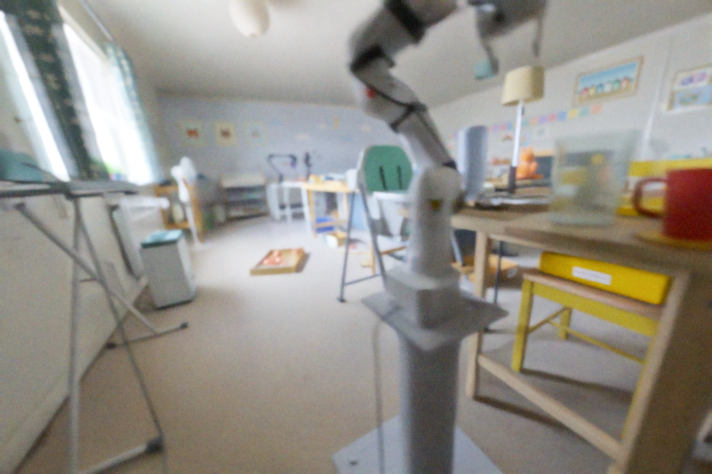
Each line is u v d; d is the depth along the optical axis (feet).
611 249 1.145
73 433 2.553
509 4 1.198
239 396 3.346
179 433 2.903
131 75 8.430
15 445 2.677
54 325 3.620
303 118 19.690
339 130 21.284
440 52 12.301
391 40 1.365
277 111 18.703
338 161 21.833
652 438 1.205
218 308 5.681
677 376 1.095
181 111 16.050
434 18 1.263
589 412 2.843
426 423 1.792
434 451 1.857
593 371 3.381
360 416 2.967
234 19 7.377
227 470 2.503
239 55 11.314
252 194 17.853
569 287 2.674
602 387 3.139
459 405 3.024
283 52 11.299
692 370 1.054
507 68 14.976
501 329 4.350
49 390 3.268
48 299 3.610
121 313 5.503
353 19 9.184
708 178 0.932
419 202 1.470
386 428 2.766
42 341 3.357
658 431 1.182
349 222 4.453
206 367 3.905
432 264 1.545
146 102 12.377
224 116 17.200
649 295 2.234
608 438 1.938
